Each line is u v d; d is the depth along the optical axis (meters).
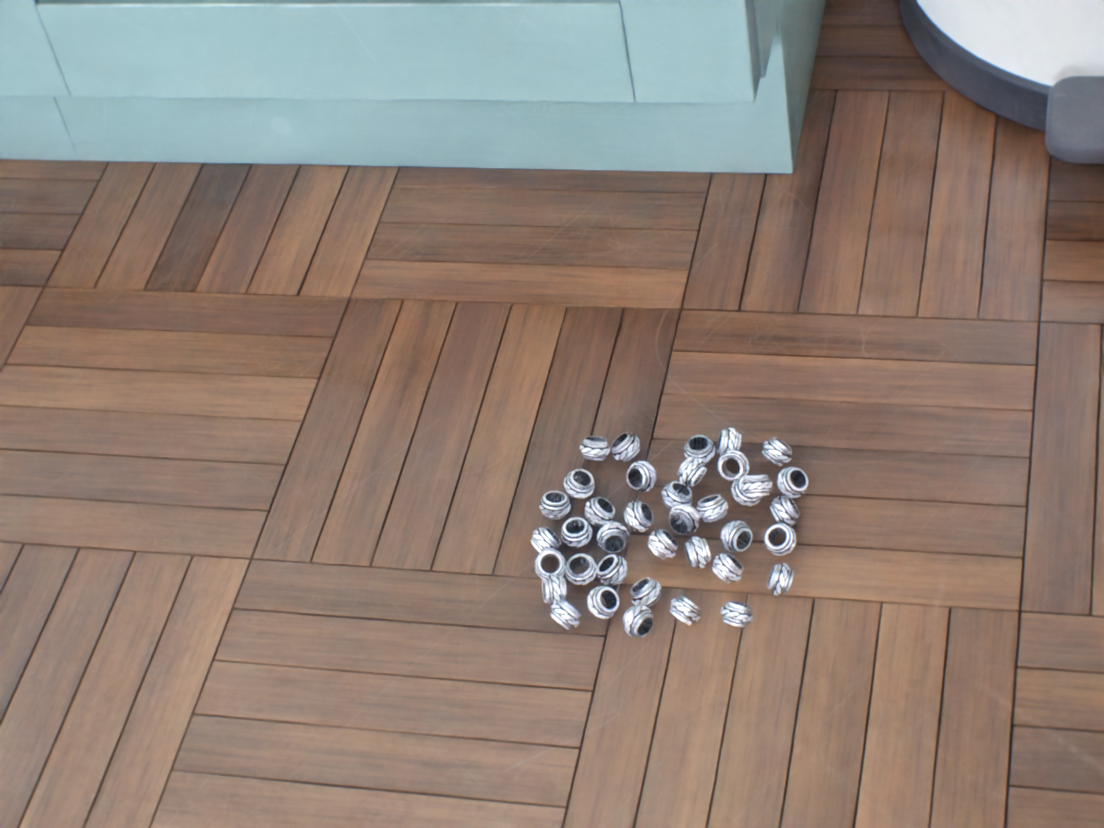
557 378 0.889
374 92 0.886
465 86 0.873
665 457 0.849
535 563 0.811
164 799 0.770
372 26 0.860
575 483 0.833
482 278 0.940
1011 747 0.732
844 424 0.847
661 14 0.825
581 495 0.835
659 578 0.806
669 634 0.787
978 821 0.713
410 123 0.981
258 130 1.004
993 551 0.791
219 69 0.894
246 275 0.965
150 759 0.783
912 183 0.940
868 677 0.760
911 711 0.748
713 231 0.938
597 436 0.854
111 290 0.972
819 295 0.900
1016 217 0.915
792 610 0.786
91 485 0.887
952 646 0.764
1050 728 0.735
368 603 0.820
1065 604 0.769
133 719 0.798
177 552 0.853
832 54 1.013
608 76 0.854
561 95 0.866
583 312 0.915
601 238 0.946
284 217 0.990
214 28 0.878
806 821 0.723
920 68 0.996
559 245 0.947
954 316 0.879
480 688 0.783
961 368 0.858
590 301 0.919
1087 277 0.883
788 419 0.853
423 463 0.867
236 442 0.892
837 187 0.946
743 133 0.945
